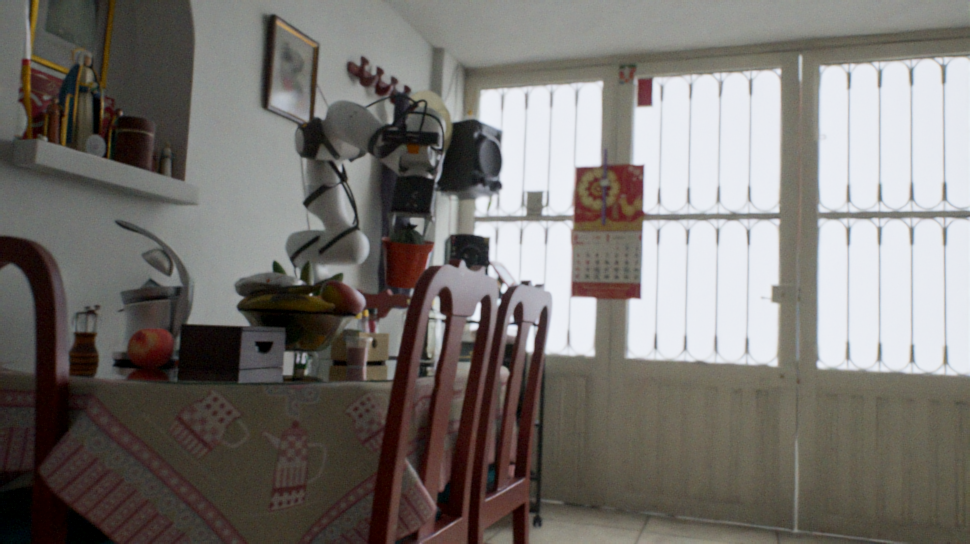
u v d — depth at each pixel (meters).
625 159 3.749
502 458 1.864
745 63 3.599
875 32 3.391
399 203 1.631
